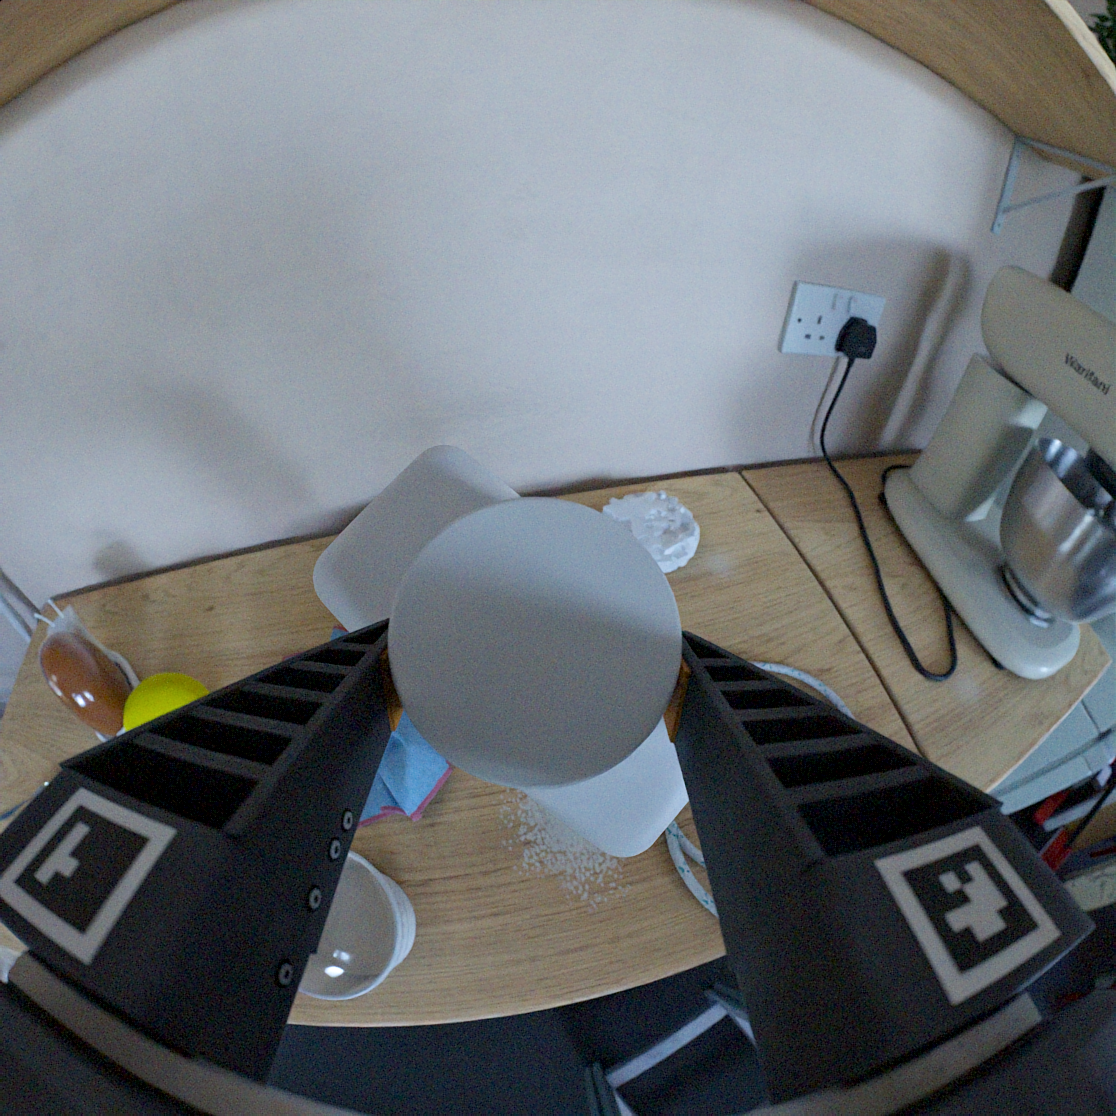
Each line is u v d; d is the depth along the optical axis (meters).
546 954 0.227
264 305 0.293
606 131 0.256
